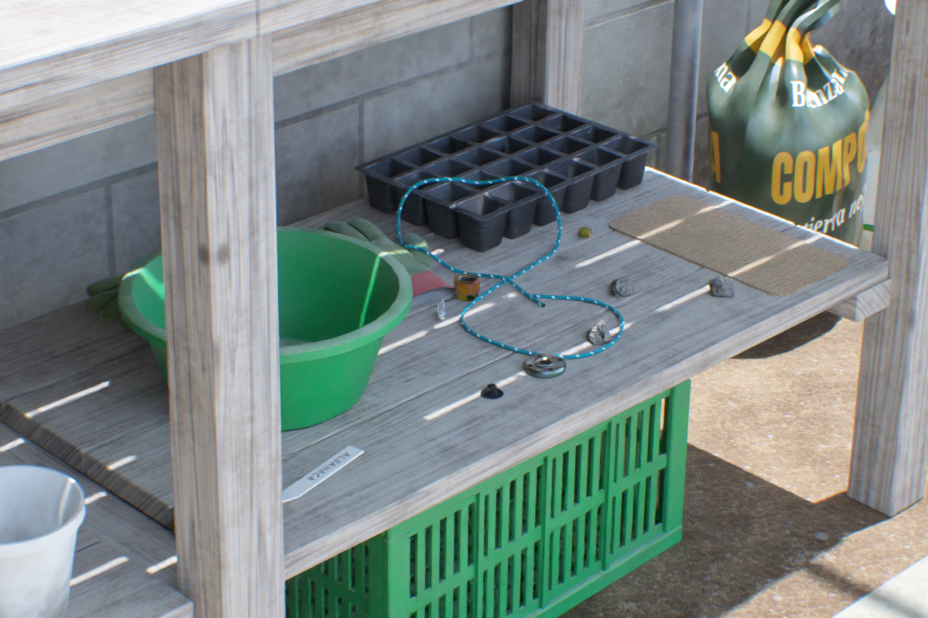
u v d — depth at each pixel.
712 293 2.491
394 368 2.324
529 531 2.423
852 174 3.068
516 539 2.410
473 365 2.333
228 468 1.853
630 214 2.689
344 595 2.328
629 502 2.556
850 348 3.118
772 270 2.551
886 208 2.578
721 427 2.907
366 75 2.814
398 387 2.286
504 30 2.975
